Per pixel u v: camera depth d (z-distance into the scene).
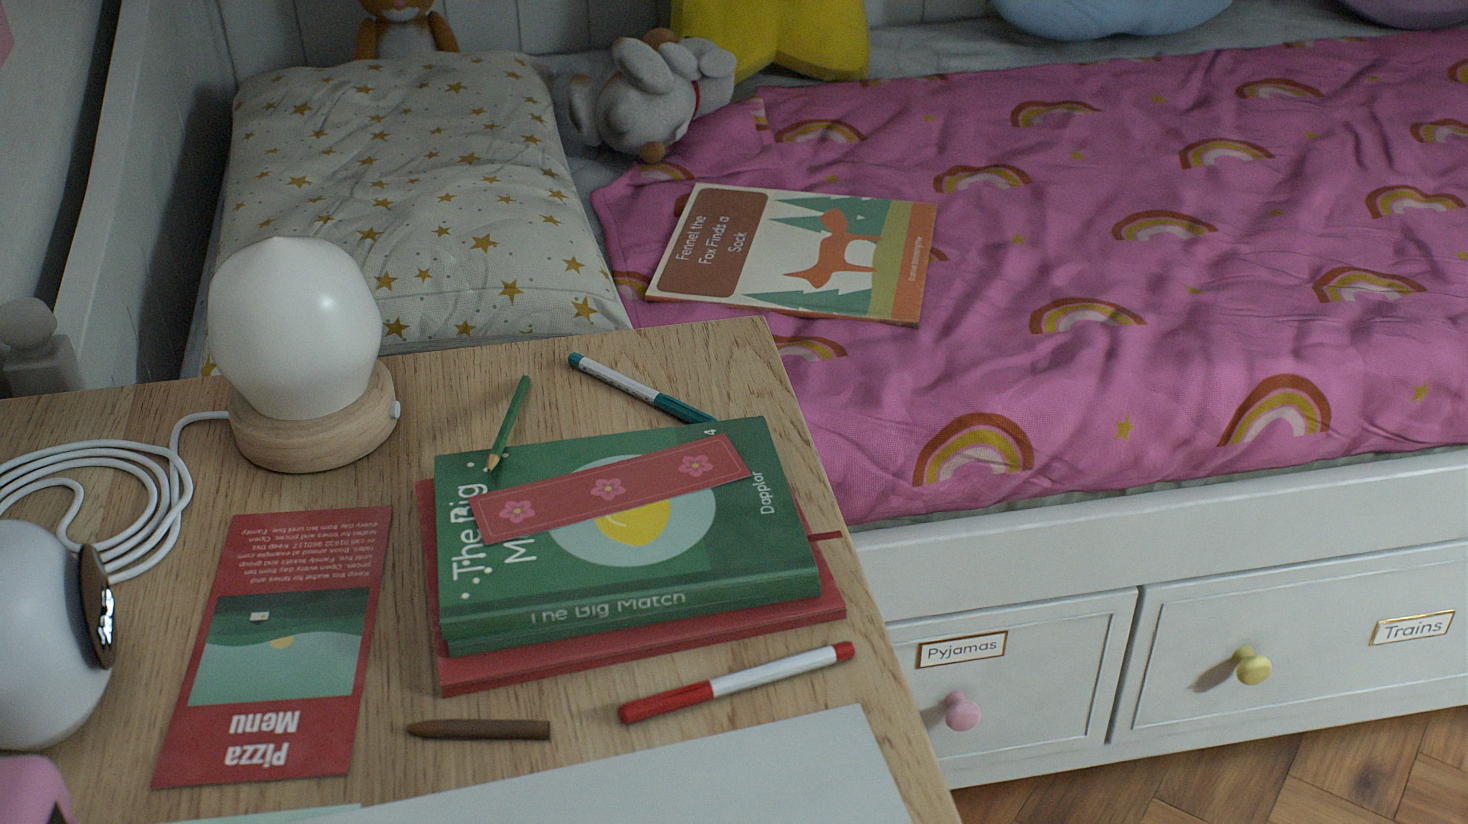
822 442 1.222
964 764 1.502
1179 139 1.655
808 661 0.758
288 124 1.493
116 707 0.747
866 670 0.764
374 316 0.892
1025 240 1.466
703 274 1.407
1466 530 1.433
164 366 1.365
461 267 1.259
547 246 1.285
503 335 1.271
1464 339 1.313
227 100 1.871
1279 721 1.578
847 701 0.747
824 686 0.755
